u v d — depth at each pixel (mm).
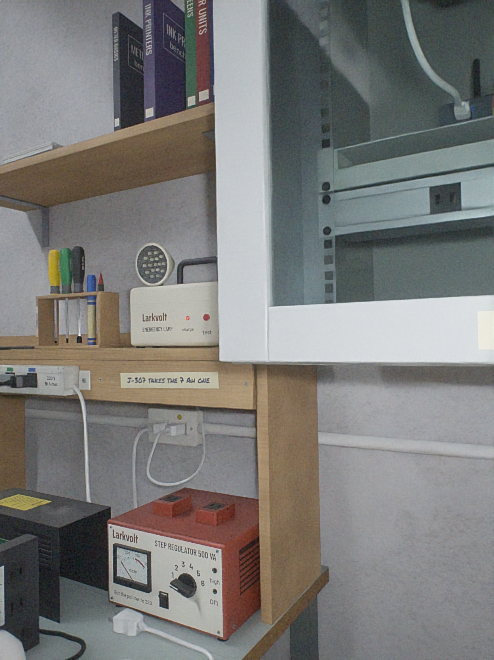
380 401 842
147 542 723
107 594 799
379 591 841
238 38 452
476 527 768
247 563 705
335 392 881
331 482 884
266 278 438
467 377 776
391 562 832
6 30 1337
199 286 822
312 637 827
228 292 456
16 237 1313
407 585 819
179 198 1051
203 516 737
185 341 834
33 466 1275
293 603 761
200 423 1000
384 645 837
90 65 1182
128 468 1117
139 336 879
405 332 379
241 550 694
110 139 853
